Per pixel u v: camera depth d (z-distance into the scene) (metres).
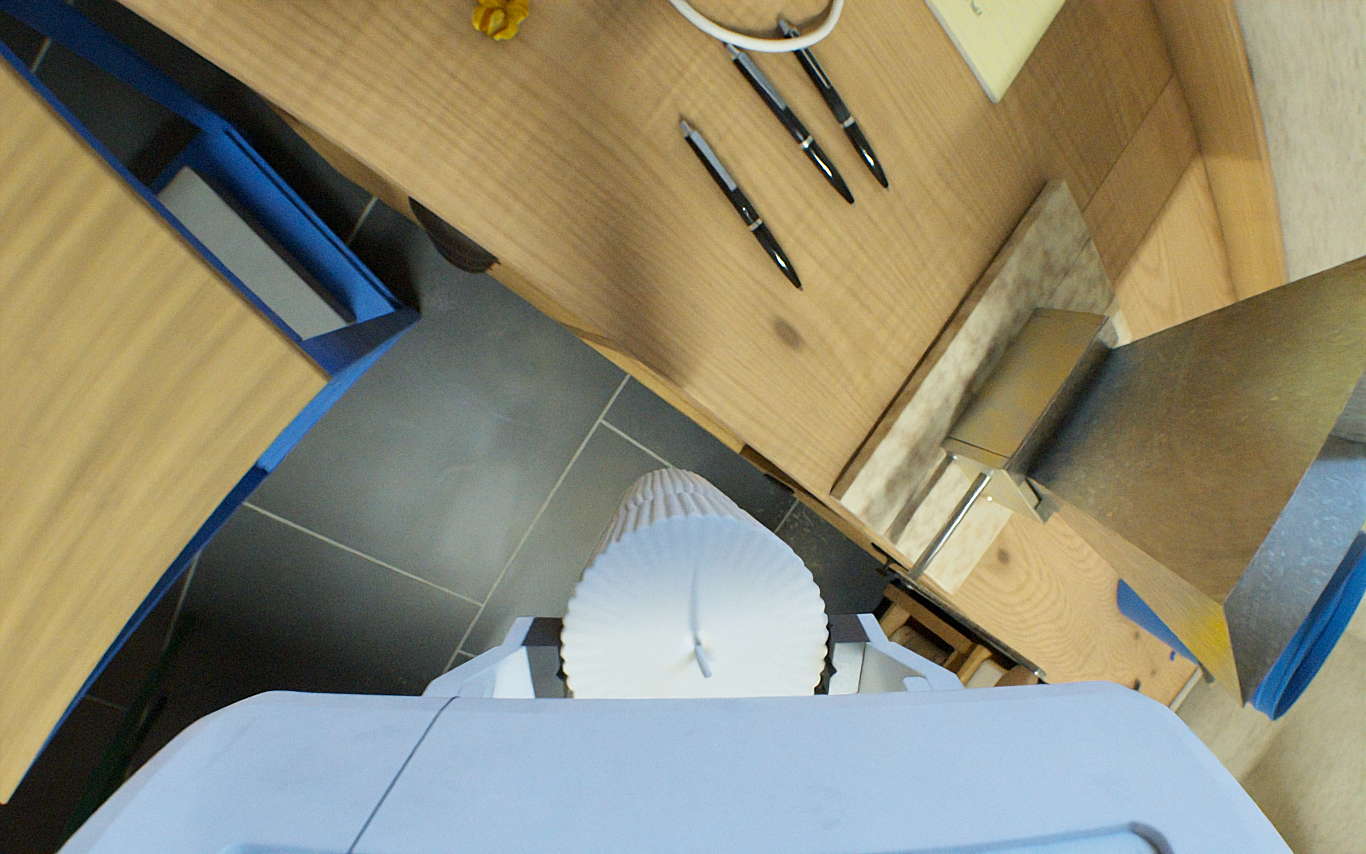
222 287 0.245
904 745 0.095
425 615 1.260
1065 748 0.093
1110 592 0.817
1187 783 0.084
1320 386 0.238
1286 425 0.249
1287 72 0.382
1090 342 0.422
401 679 1.299
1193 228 0.556
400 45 0.239
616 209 0.324
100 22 0.568
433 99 0.258
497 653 0.132
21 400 0.216
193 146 0.631
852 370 0.447
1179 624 0.361
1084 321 0.433
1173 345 0.365
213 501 0.284
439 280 0.989
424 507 1.159
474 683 0.119
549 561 1.340
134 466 0.257
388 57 0.240
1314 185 0.456
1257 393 0.276
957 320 0.461
